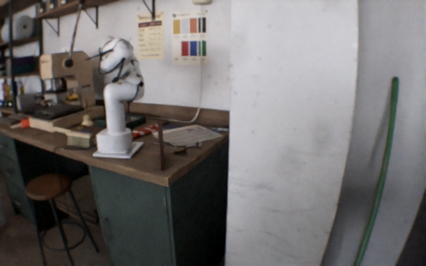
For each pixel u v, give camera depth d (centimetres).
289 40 69.5
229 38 142.5
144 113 176.5
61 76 152.0
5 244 157.0
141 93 113.5
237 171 87.2
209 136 137.3
